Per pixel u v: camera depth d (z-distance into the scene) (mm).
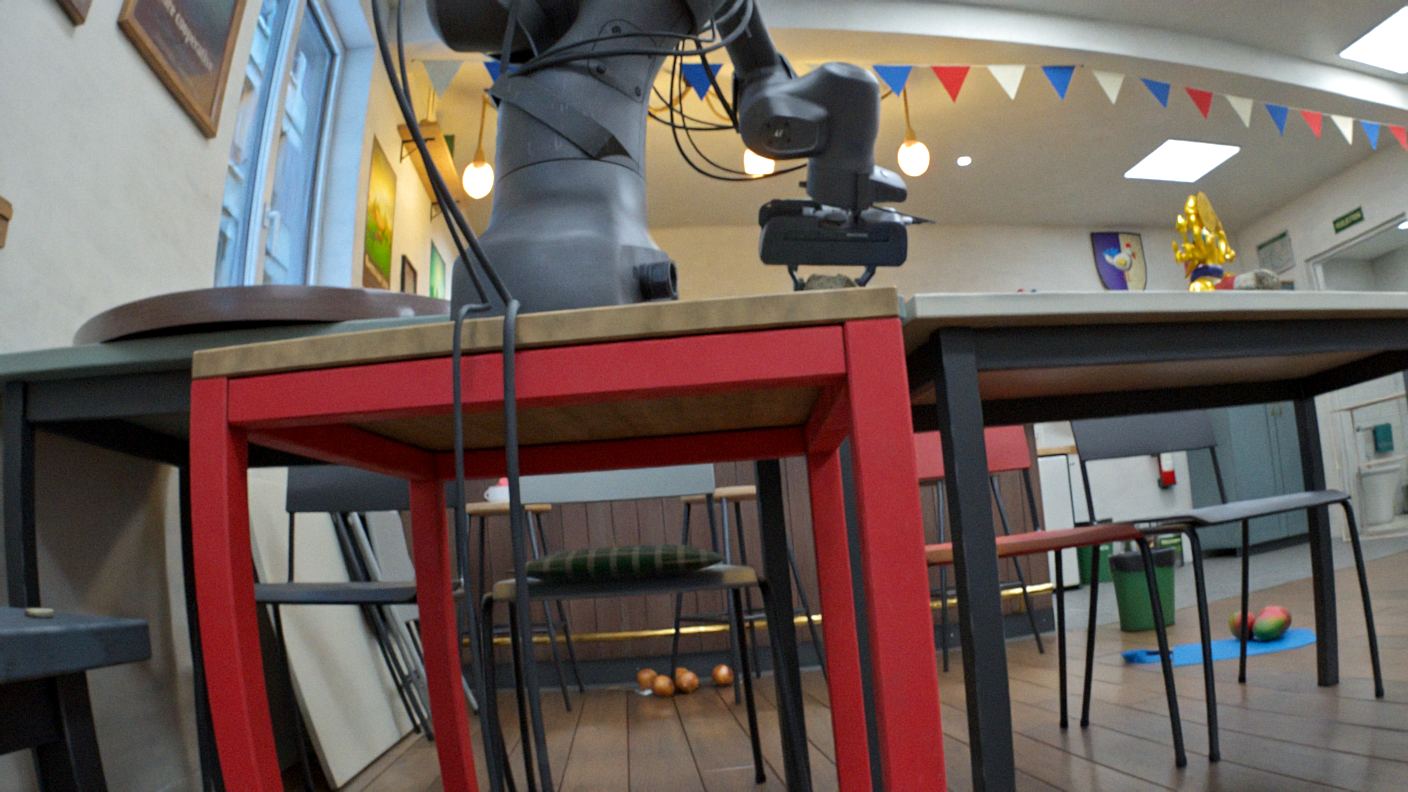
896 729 388
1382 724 1322
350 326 836
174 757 1127
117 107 1071
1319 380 1783
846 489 964
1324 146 5192
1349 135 4123
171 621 1240
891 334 421
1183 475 6430
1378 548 4458
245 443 404
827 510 751
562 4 612
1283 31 3750
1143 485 6335
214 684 357
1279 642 2339
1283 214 6359
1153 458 6395
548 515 3279
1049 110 4635
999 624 973
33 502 750
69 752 338
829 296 422
